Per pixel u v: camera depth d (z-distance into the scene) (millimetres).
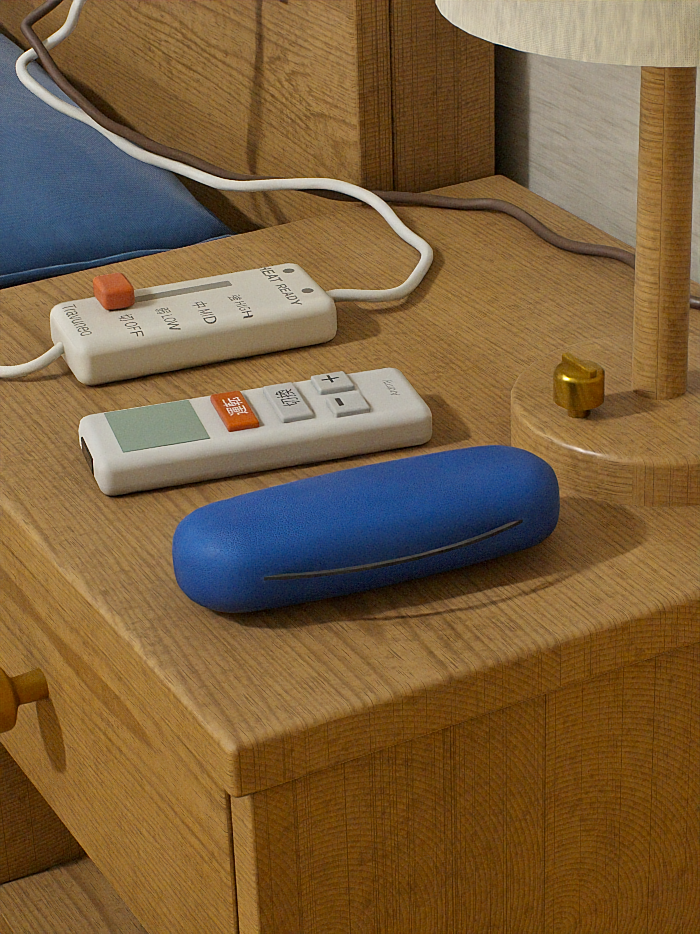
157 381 1127
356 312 1191
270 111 1398
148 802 981
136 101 1575
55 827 1352
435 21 1305
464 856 945
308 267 1244
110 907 1326
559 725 943
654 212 1000
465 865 948
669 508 1000
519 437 1038
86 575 966
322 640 916
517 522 942
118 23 1569
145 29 1532
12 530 1020
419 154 1334
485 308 1190
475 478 944
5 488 1035
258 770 863
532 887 971
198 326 1128
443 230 1284
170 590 953
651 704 963
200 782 919
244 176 1316
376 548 922
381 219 1301
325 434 1039
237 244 1275
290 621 929
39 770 1112
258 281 1168
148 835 992
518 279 1221
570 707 942
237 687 888
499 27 912
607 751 962
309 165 1370
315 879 911
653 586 944
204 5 1443
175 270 1246
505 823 949
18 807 1334
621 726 960
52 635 1041
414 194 1311
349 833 910
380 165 1325
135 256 1340
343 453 1045
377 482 943
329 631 921
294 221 1406
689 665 965
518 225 1287
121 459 1017
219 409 1048
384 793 911
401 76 1308
